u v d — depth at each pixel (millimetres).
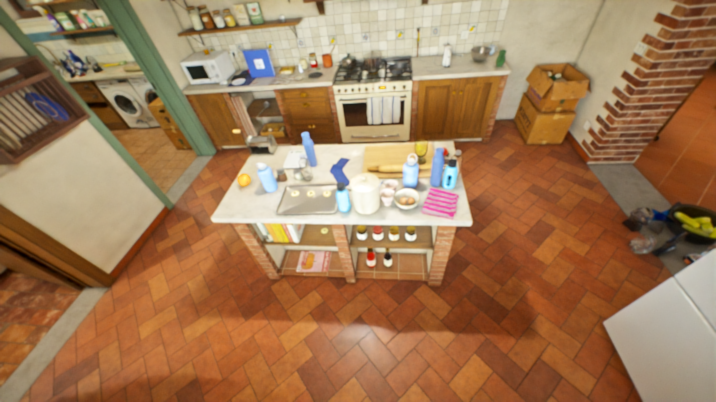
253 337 2056
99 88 4289
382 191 1598
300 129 3562
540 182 2875
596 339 1815
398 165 1764
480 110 3123
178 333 2135
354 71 3212
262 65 3258
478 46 3004
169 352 2041
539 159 3130
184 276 2504
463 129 3320
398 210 1588
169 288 2431
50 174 2076
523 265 2239
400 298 2149
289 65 3532
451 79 2904
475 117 3191
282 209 1690
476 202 2770
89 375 1984
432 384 1734
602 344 1791
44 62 2024
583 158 3041
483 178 3006
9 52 1853
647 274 2082
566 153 3157
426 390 1715
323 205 1678
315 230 2071
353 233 2013
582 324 1887
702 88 3825
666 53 2171
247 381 1853
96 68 4213
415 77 2911
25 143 1850
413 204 1595
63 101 2034
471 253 2365
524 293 2079
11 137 1702
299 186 1819
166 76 3106
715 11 1956
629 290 2013
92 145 2361
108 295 2444
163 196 3064
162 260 2661
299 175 1853
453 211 1529
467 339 1895
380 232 1905
